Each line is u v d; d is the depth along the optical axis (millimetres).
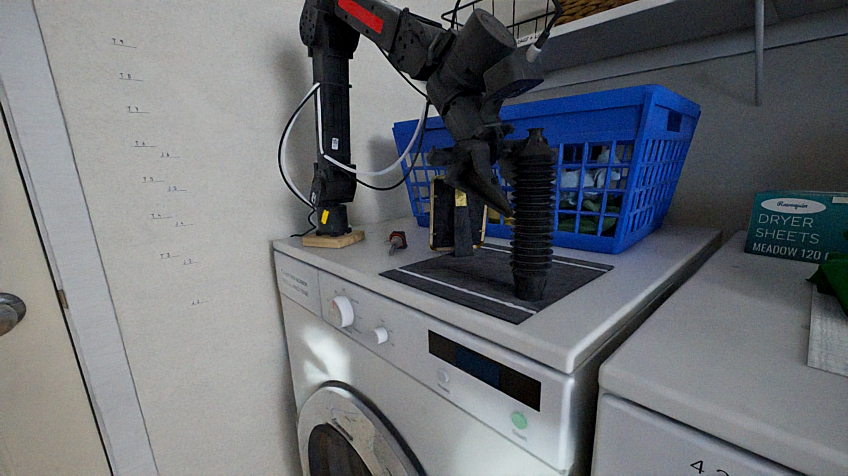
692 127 725
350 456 833
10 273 569
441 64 418
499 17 1135
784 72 705
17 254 571
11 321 539
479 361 371
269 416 907
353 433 552
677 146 659
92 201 621
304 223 890
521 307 382
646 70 859
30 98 544
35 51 540
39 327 601
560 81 1012
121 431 687
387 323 493
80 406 653
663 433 250
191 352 763
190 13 672
